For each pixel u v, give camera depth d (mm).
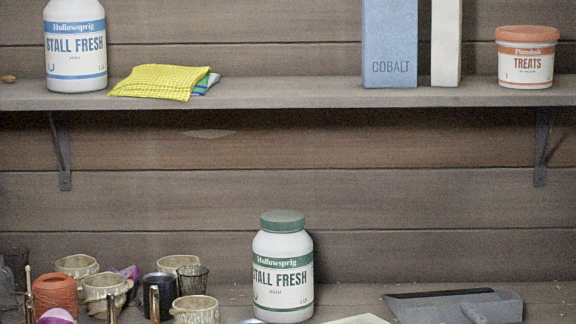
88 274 2736
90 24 2550
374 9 2552
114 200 2816
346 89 2587
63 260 2793
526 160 2790
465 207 2816
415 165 2794
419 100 2519
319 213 2821
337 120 2771
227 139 2782
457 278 2856
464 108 2763
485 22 2718
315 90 2579
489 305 2584
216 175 2801
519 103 2520
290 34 2727
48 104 2525
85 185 2808
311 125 2774
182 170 2805
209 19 2720
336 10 2714
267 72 2746
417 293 2772
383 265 2849
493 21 2718
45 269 2856
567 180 2800
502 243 2836
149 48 2735
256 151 2788
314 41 2732
